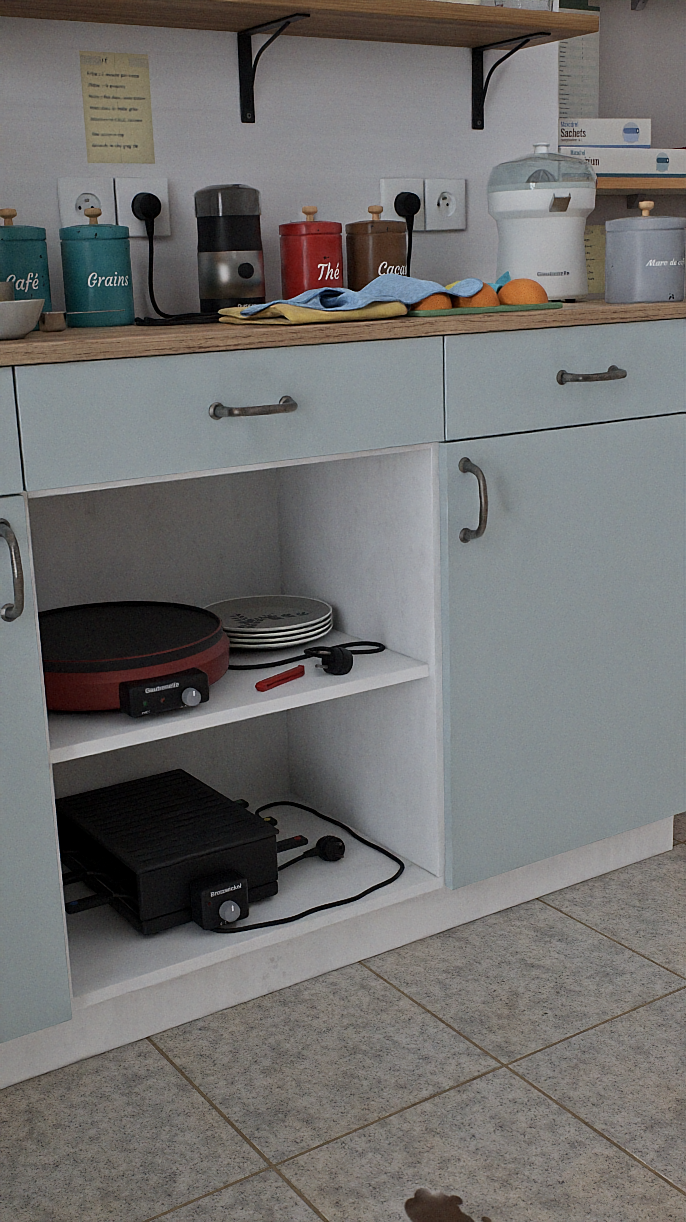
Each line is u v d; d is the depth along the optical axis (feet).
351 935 6.375
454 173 7.454
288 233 6.484
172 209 6.599
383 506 6.344
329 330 5.448
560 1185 4.835
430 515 6.046
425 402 5.817
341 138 7.030
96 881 6.336
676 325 6.539
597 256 8.898
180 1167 5.004
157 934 6.010
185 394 5.194
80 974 5.691
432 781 6.379
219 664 5.914
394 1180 4.892
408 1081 5.480
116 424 5.064
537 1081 5.449
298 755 7.428
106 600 6.742
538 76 7.638
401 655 6.388
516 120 7.613
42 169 6.217
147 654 5.619
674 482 6.738
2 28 6.001
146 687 5.514
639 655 6.840
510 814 6.562
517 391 6.081
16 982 5.283
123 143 6.400
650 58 8.825
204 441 5.277
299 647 6.582
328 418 5.566
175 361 5.145
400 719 6.521
